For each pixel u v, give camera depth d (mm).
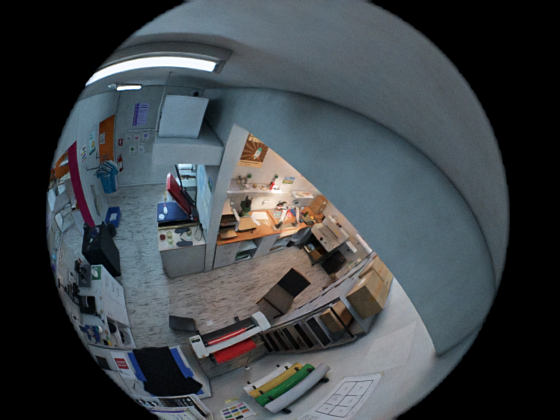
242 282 2691
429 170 225
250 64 293
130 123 1713
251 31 96
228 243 2199
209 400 427
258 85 646
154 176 3199
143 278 1694
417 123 143
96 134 712
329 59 137
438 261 212
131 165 2451
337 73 177
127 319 943
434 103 60
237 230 2458
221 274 2615
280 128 634
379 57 65
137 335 923
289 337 1353
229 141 1130
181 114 842
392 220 332
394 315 713
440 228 213
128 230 2048
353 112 365
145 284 1649
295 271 2360
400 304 775
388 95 141
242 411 294
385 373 249
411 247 287
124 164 2258
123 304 1041
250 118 828
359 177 399
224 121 1186
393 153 302
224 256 2438
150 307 1438
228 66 348
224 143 1178
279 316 2237
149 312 1366
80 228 834
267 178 2622
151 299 1546
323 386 430
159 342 1102
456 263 158
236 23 67
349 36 55
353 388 281
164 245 1591
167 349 731
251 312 2295
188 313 1763
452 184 171
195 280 2264
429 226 242
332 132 443
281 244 3519
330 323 1110
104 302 551
